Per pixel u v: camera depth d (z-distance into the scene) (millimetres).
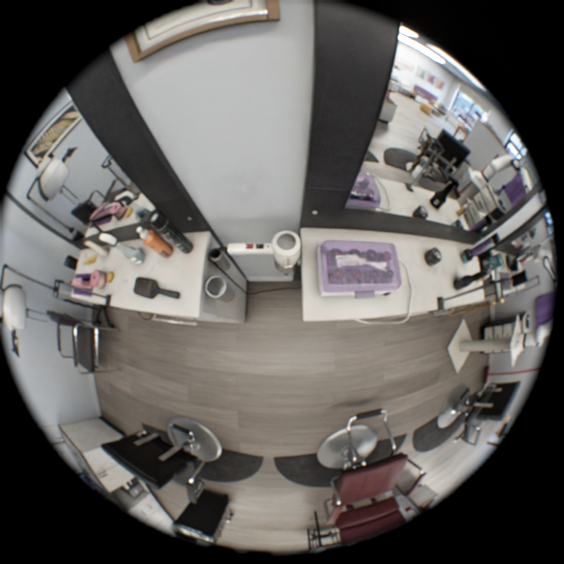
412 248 632
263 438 1127
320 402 1210
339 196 491
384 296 588
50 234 502
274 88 213
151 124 243
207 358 1358
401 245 638
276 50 126
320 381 1265
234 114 270
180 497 710
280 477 954
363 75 140
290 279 1454
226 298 703
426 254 600
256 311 1452
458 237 588
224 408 1225
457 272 585
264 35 91
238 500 797
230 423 1180
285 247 557
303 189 512
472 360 1079
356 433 1056
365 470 518
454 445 649
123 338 1418
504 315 883
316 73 159
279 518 624
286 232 571
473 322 1220
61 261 995
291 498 811
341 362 1298
